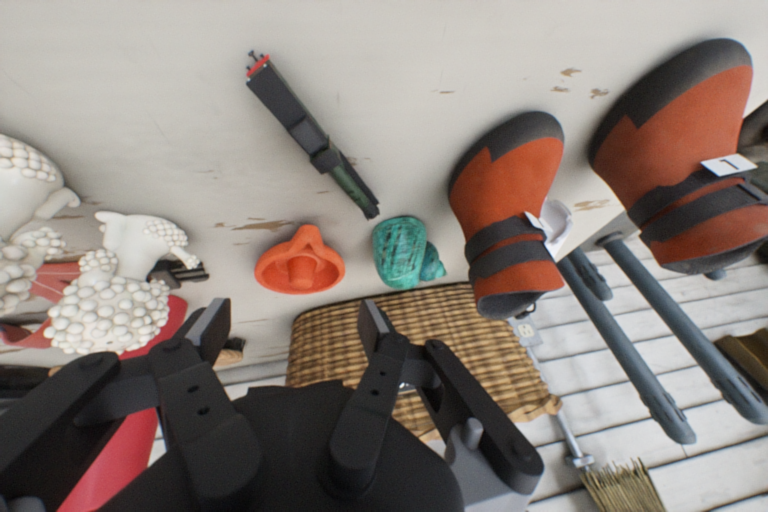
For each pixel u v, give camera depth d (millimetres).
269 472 55
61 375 69
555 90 136
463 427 82
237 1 88
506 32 110
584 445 504
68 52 91
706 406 552
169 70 100
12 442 53
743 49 118
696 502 467
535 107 143
